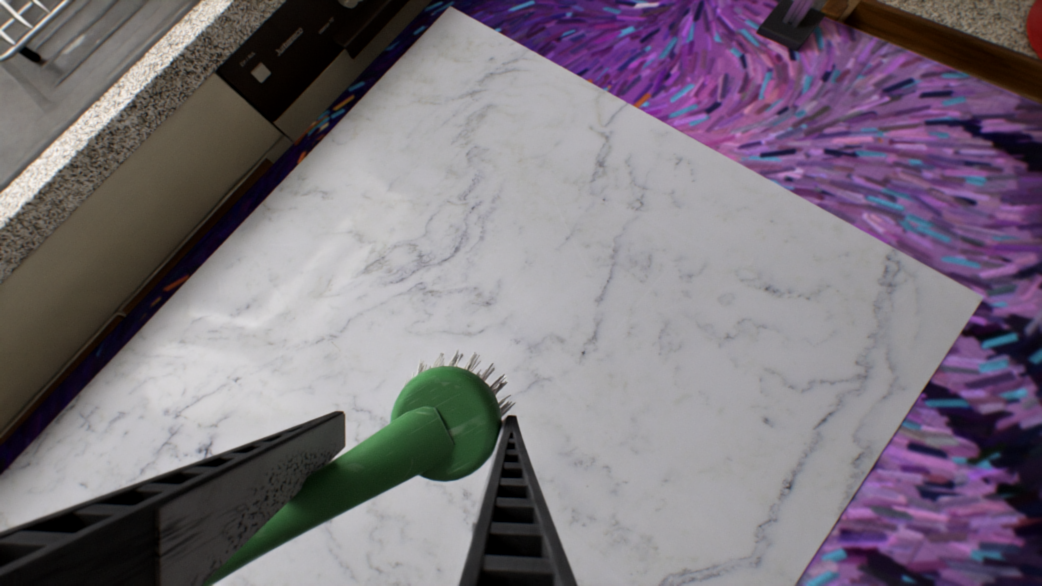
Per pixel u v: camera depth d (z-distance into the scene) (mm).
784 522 365
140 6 500
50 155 448
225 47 493
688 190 464
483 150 521
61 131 453
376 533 415
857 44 482
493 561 60
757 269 429
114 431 493
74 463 490
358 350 473
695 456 390
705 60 508
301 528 124
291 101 616
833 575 350
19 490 491
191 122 529
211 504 90
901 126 447
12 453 508
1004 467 352
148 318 532
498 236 485
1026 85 540
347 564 412
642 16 542
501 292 465
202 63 484
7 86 489
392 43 598
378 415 449
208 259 541
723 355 411
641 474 393
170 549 80
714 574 362
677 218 457
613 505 389
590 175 488
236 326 507
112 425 496
